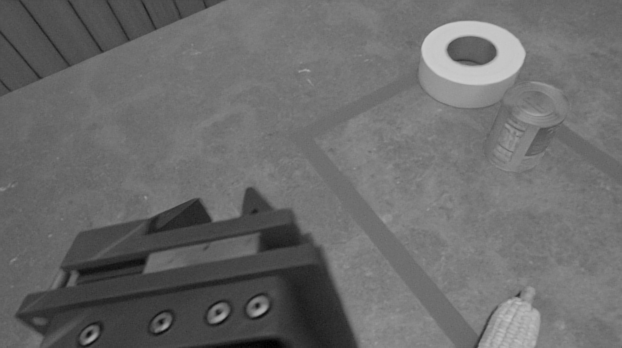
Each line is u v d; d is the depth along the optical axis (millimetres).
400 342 455
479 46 671
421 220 539
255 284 118
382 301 484
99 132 709
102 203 618
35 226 608
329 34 793
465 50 687
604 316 446
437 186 566
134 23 1372
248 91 725
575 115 610
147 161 657
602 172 549
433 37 670
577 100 626
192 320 115
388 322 469
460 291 480
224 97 723
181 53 813
